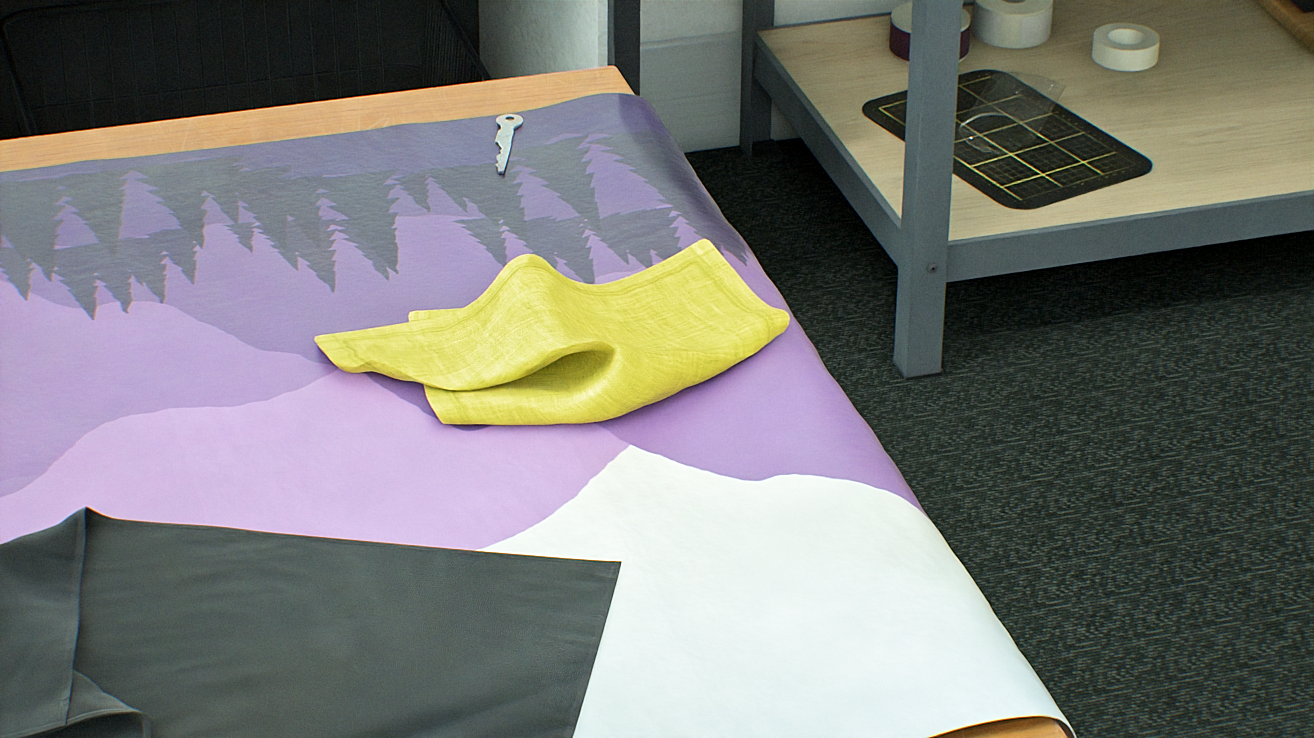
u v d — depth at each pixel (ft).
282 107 5.338
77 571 4.172
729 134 11.731
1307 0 11.502
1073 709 8.925
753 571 4.207
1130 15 11.647
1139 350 10.566
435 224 4.994
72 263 4.882
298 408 4.536
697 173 11.586
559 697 3.969
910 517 4.302
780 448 4.438
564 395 4.490
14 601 4.084
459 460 4.428
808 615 4.119
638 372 4.468
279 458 4.427
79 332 4.710
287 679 3.993
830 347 10.564
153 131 5.260
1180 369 10.466
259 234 4.965
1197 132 10.868
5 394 4.563
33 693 3.940
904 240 10.213
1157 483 9.894
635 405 4.494
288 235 4.963
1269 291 10.902
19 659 3.985
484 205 5.050
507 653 4.045
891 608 4.110
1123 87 11.151
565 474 4.398
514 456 4.438
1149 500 9.814
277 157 5.181
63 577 4.159
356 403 4.548
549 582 4.177
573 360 4.623
